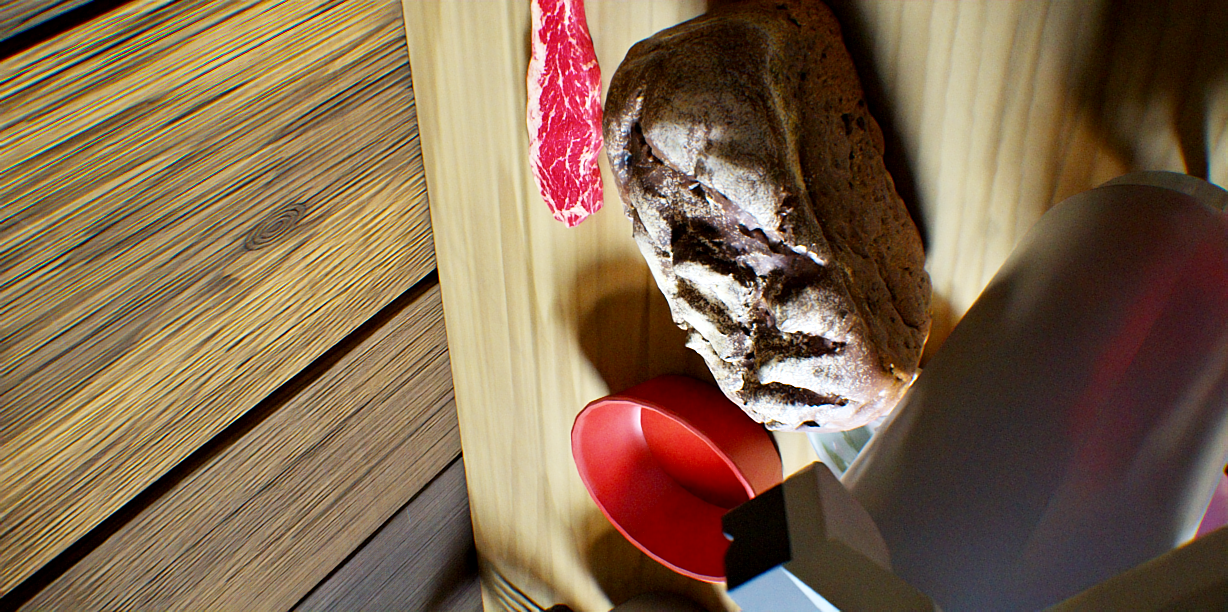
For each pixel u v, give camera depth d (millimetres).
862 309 445
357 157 639
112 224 524
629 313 645
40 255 500
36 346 517
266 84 566
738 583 142
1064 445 279
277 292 629
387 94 639
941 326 521
